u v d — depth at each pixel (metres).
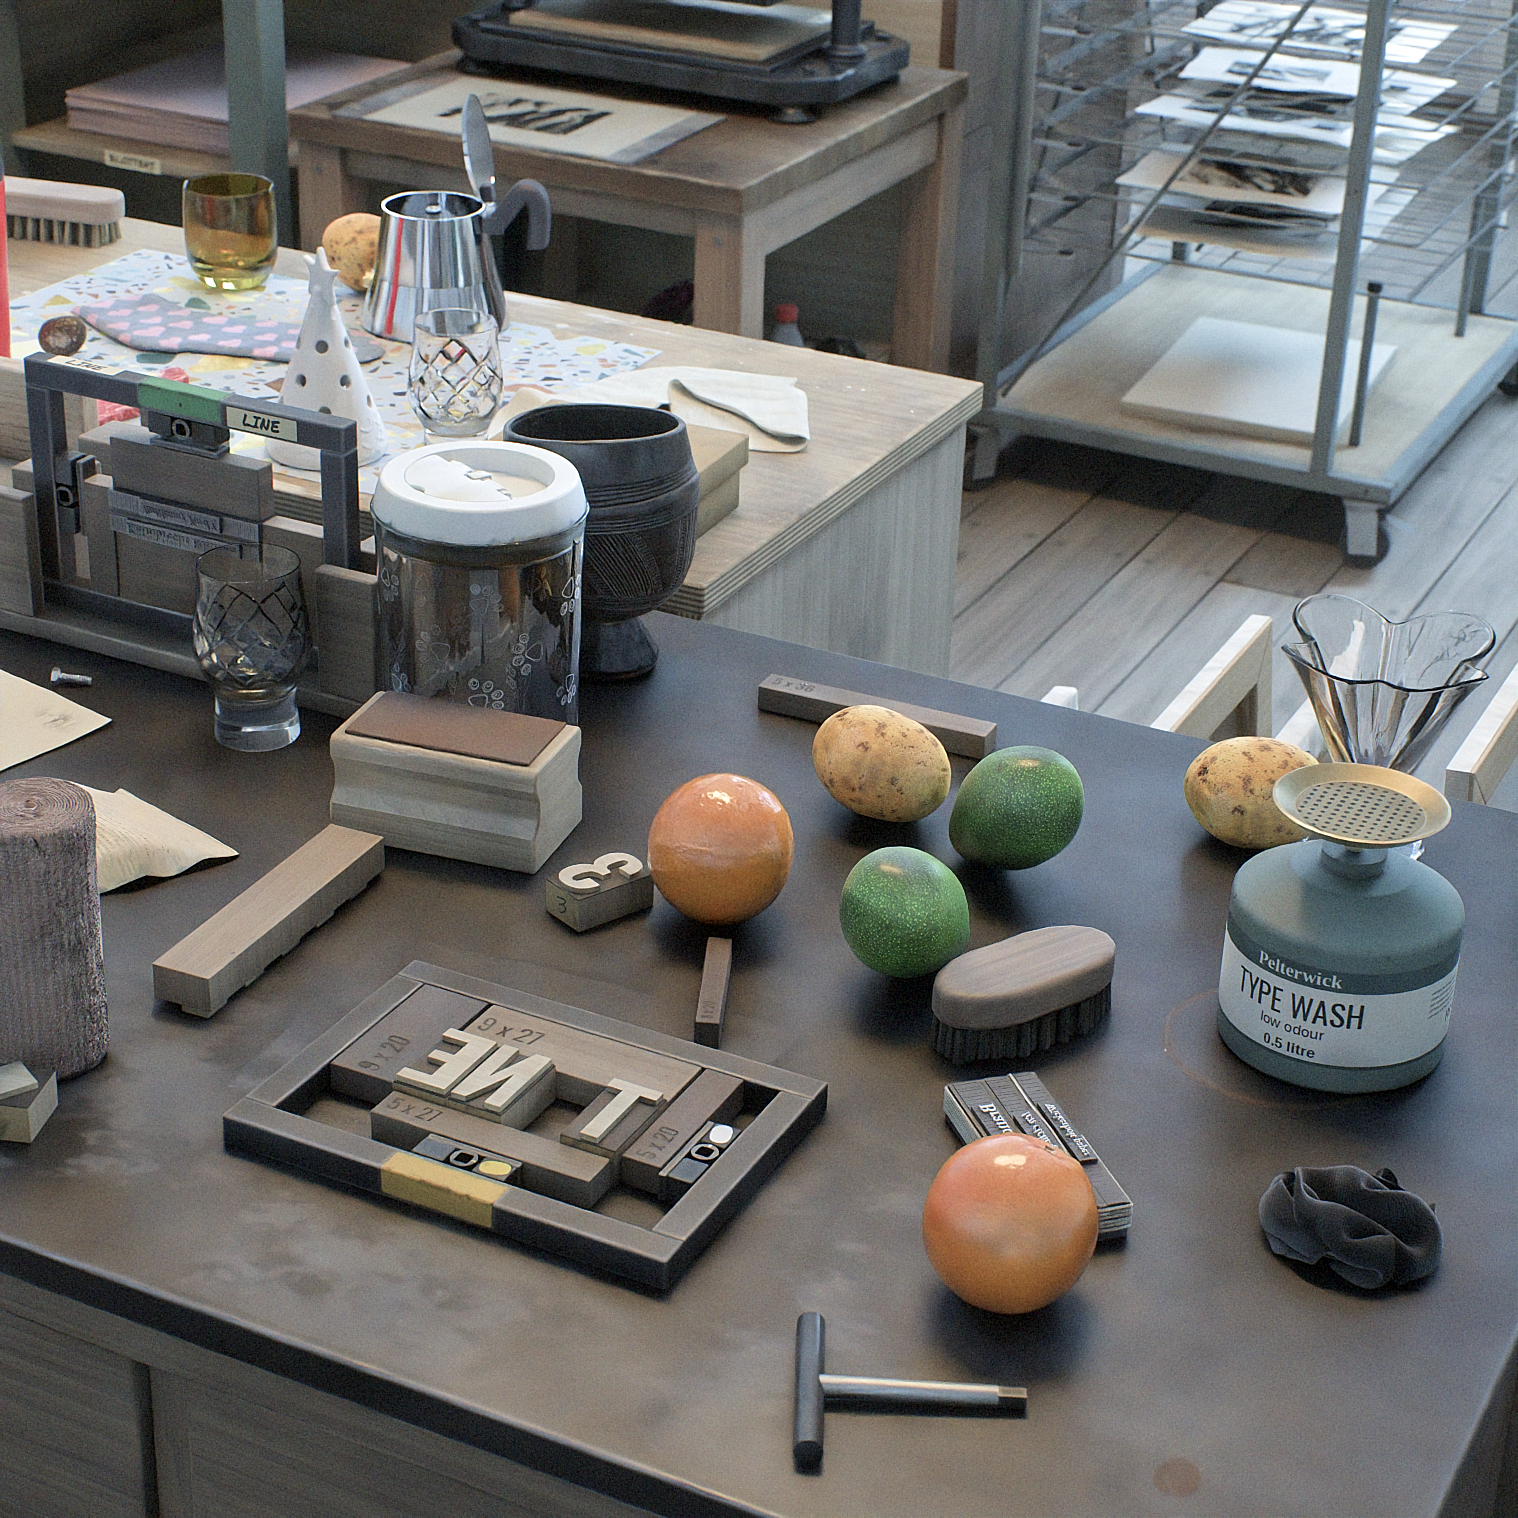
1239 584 4.357
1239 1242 1.335
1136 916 1.602
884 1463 1.191
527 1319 1.267
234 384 2.315
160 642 1.845
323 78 4.465
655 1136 1.367
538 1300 1.279
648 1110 1.379
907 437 2.265
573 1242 1.301
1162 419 4.583
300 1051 1.452
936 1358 1.253
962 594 4.284
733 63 4.043
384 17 4.744
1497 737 1.915
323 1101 1.413
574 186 3.870
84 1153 1.367
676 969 1.535
